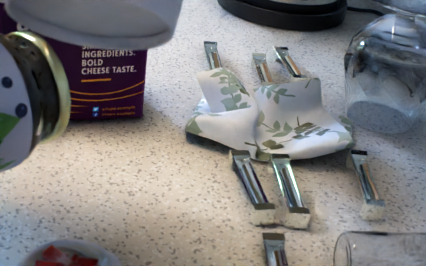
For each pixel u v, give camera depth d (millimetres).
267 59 738
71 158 520
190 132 561
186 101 627
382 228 485
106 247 433
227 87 581
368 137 606
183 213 475
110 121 577
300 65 734
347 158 555
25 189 477
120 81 556
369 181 520
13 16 283
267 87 603
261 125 596
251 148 542
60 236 436
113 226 453
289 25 822
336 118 615
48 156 518
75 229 445
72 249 364
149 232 452
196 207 483
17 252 417
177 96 634
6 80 345
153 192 493
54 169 504
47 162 511
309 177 535
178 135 570
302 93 595
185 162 534
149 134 566
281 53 731
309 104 603
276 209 492
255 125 565
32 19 299
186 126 553
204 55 725
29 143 365
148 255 431
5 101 343
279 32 817
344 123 613
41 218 450
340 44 806
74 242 367
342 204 507
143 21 289
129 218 462
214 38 774
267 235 439
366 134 611
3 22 498
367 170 533
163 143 556
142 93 572
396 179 548
